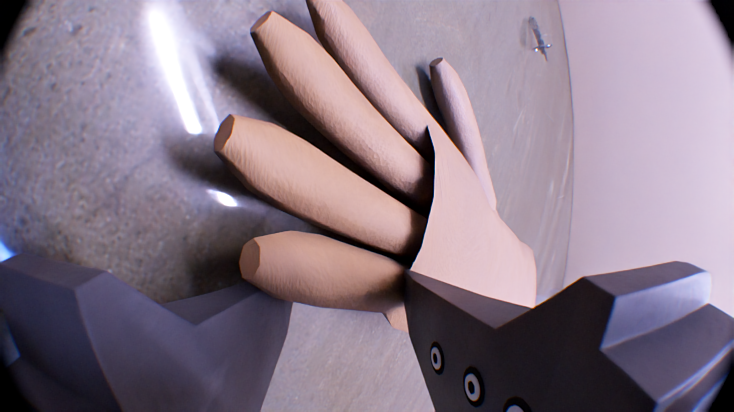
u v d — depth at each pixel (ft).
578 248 2.172
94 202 0.195
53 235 0.167
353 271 0.276
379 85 0.335
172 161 0.244
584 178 1.895
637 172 1.584
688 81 1.048
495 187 0.773
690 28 0.860
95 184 0.194
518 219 0.970
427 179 0.384
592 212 1.960
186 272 0.265
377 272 0.305
